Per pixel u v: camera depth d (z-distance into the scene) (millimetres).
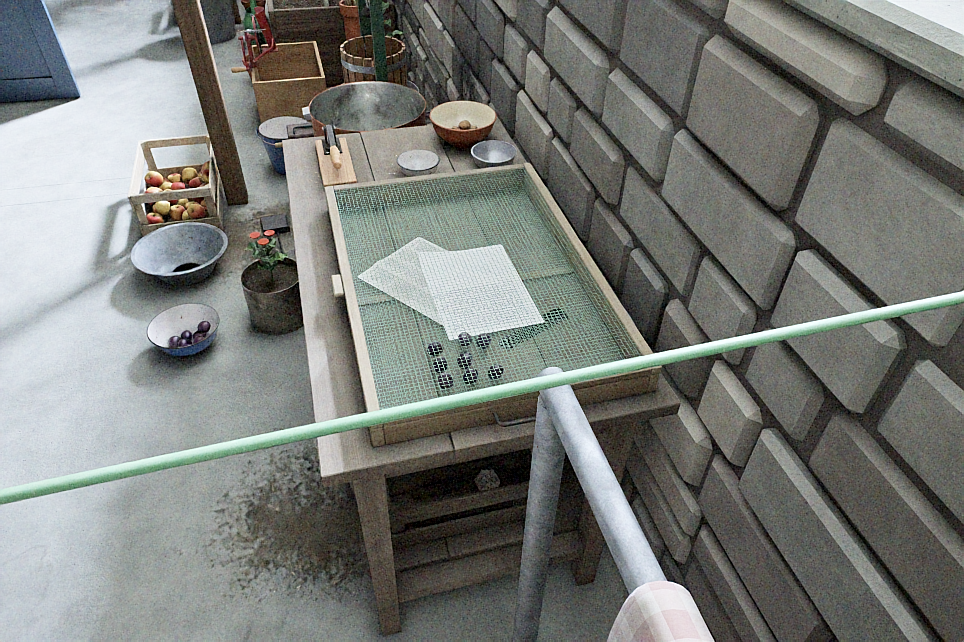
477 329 1439
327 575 1848
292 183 1888
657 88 1287
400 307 1507
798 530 1065
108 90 4078
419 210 1800
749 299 1128
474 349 1413
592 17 1499
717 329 1209
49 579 1833
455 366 1375
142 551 1894
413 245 1564
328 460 1199
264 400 2305
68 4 5149
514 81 2138
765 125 985
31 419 2231
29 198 3196
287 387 2351
